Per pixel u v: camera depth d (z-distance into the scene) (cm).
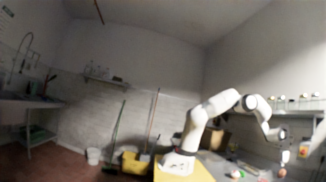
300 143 37.0
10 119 56.4
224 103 59.6
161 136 207.4
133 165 162.7
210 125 173.1
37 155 100.2
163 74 218.8
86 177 119.8
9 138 70.1
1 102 40.5
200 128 56.7
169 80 219.9
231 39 159.3
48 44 150.0
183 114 218.6
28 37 94.0
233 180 51.0
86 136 182.0
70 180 97.6
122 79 196.6
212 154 102.7
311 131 32.0
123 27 213.1
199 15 152.0
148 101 209.1
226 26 154.9
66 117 177.3
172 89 219.3
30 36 97.6
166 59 222.7
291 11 47.8
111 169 152.3
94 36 200.7
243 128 107.9
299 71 51.0
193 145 58.8
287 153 39.9
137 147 197.7
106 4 155.6
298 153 35.5
